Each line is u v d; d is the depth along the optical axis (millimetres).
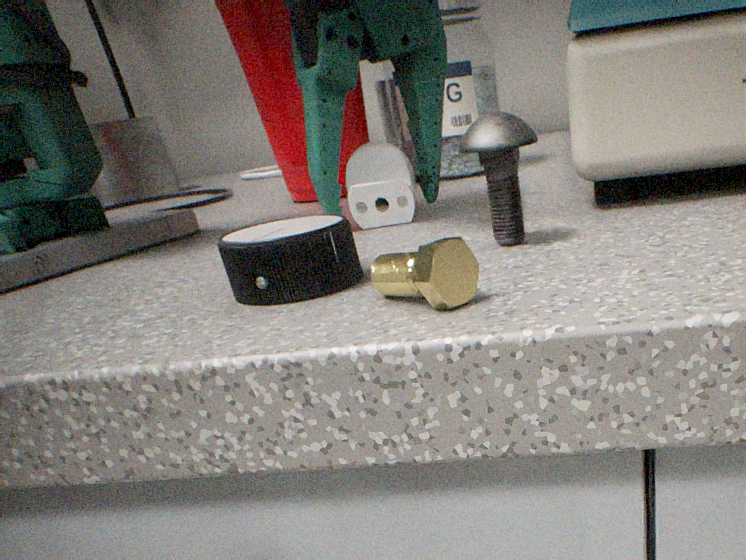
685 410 202
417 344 198
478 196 417
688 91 297
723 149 309
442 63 347
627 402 202
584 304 208
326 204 351
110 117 791
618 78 296
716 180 364
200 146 801
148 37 743
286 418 215
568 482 265
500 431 211
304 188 478
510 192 277
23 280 342
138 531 298
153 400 215
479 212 369
